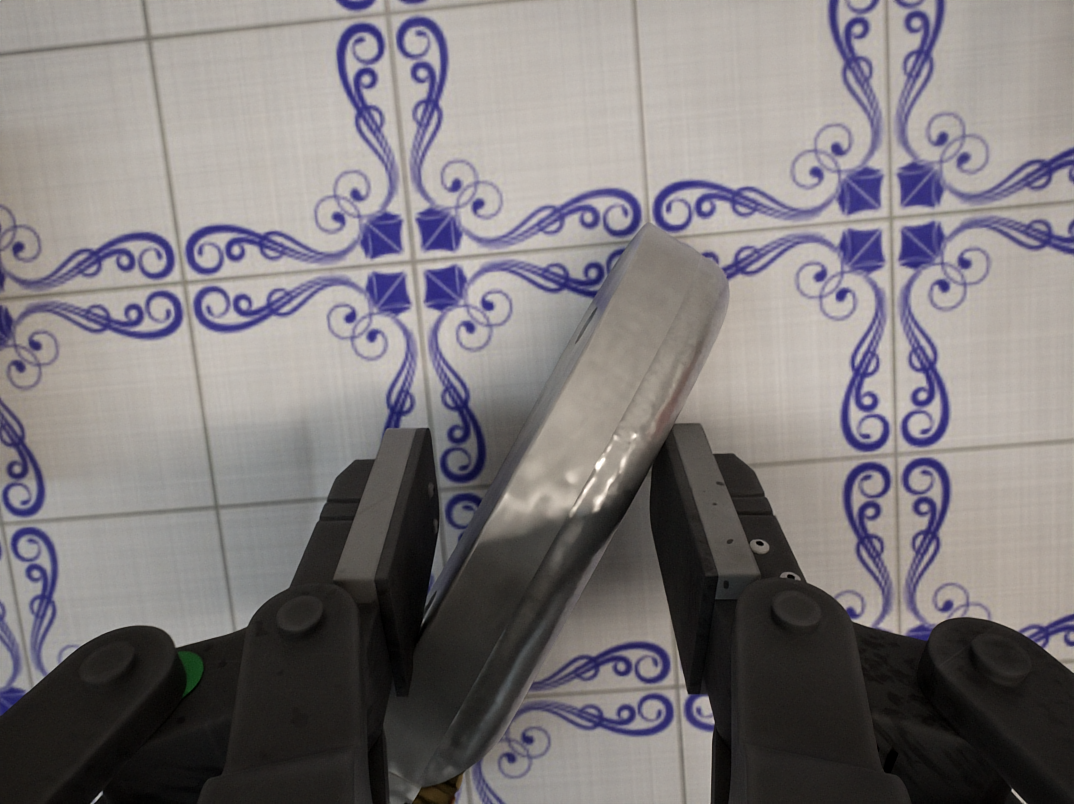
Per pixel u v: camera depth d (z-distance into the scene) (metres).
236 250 0.134
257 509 0.140
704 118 0.128
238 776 0.056
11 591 0.144
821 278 0.131
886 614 0.139
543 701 0.143
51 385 0.138
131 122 0.131
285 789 0.054
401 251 0.133
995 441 0.134
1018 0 0.124
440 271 0.133
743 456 0.136
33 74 0.131
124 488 0.140
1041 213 0.129
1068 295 0.130
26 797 0.059
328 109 0.130
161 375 0.137
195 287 0.135
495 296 0.133
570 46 0.127
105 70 0.130
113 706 0.066
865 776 0.054
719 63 0.127
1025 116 0.126
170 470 0.140
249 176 0.132
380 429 0.137
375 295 0.134
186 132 0.131
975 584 0.138
